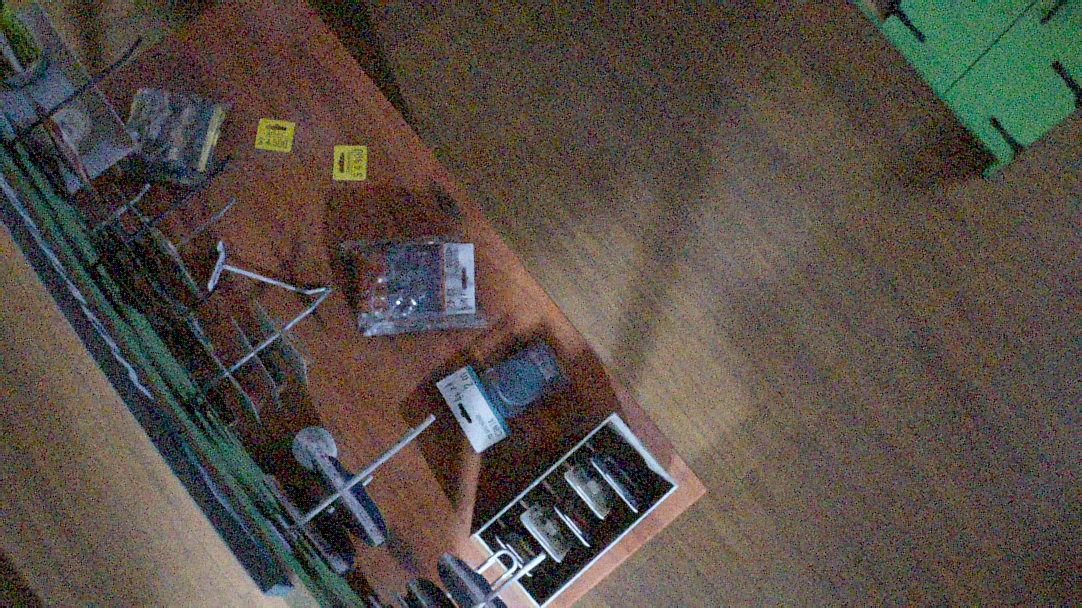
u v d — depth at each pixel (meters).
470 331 1.576
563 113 2.566
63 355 2.315
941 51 2.461
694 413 2.422
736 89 2.627
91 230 1.557
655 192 2.540
